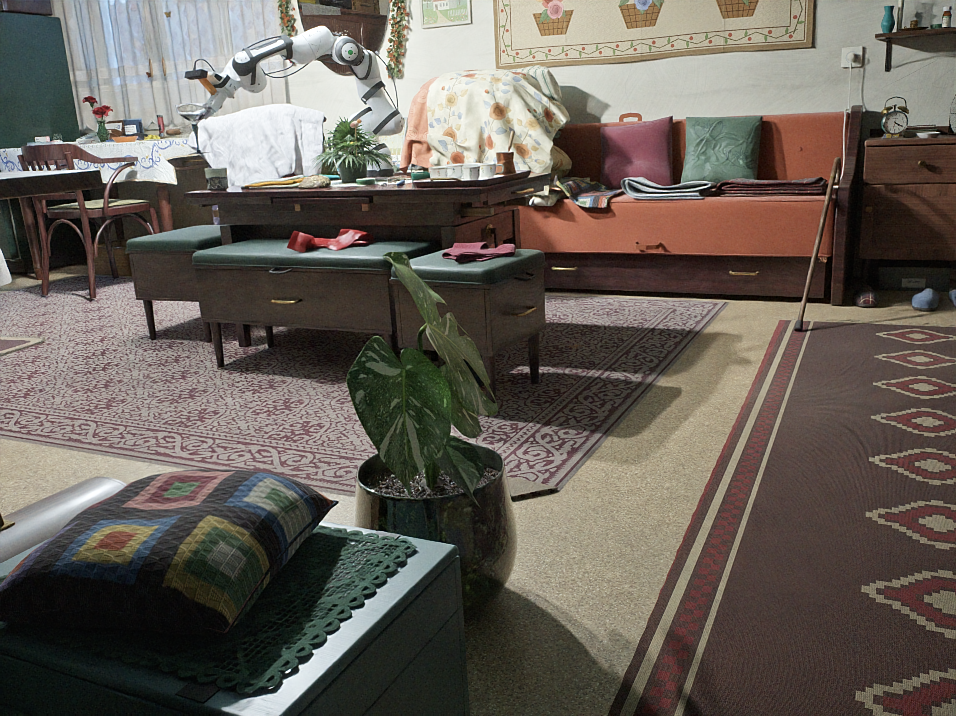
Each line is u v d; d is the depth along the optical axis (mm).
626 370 2772
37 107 5458
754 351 2928
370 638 819
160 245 3353
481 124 3942
